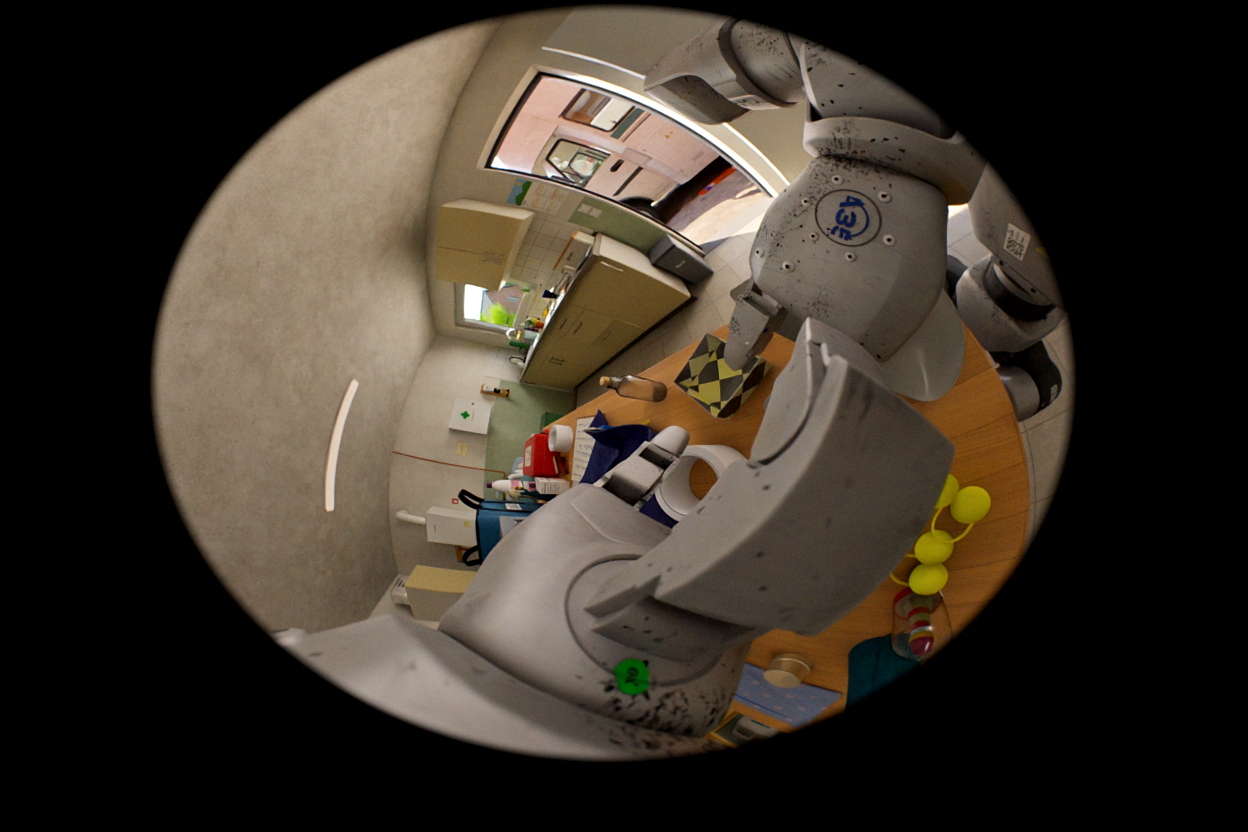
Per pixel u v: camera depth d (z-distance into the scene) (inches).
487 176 24.21
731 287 47.26
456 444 81.18
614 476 3.58
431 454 71.70
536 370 102.80
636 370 79.32
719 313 50.20
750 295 3.83
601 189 66.01
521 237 46.82
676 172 50.02
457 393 92.14
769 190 26.98
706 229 58.46
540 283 72.02
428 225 34.29
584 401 115.96
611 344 81.59
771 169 17.93
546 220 44.61
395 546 34.49
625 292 55.10
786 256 2.03
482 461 84.41
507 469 88.98
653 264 52.50
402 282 42.32
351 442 31.20
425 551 42.33
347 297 20.88
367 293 27.86
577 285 52.14
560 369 102.13
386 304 39.38
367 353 37.79
